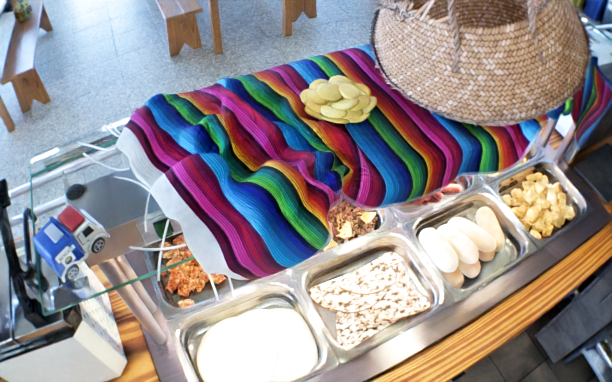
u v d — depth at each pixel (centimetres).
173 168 59.5
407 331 99.1
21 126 275.6
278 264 58.9
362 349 95.7
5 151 259.7
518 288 105.8
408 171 63.3
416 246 113.1
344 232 120.3
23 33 282.5
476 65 54.6
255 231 56.1
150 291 103.5
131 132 64.4
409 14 57.6
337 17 362.5
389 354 95.6
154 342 95.4
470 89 57.2
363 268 113.7
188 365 92.5
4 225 62.9
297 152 62.7
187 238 54.6
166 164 63.5
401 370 94.3
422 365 94.9
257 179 58.0
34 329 63.9
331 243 118.3
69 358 73.3
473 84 56.4
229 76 304.9
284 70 78.6
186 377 90.7
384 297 107.3
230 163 63.7
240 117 67.4
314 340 99.6
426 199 128.7
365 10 373.4
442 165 65.9
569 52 53.1
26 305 61.1
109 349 82.2
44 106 288.9
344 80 73.3
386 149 66.3
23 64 250.8
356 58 81.3
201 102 72.2
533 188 128.6
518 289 105.9
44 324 64.7
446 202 122.1
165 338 95.5
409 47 60.6
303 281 106.2
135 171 62.1
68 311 66.6
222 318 105.2
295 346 101.6
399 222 117.8
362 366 93.8
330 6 375.8
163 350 94.3
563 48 52.1
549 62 52.3
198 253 54.1
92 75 310.8
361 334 103.7
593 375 173.7
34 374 71.7
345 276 112.8
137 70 312.2
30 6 292.4
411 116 71.2
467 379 177.8
